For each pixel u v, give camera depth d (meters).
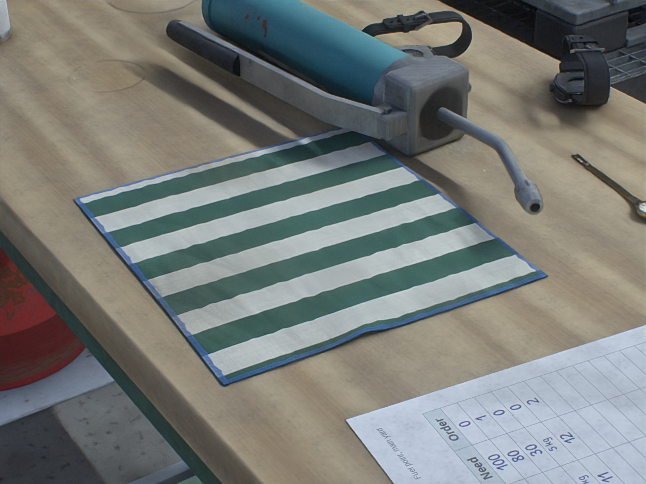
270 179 0.996
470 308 0.850
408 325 0.836
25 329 1.758
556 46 3.037
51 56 1.200
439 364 0.801
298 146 1.041
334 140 1.048
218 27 1.204
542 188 0.980
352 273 0.884
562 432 0.744
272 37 1.131
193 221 0.945
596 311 0.845
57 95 1.130
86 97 1.126
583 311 0.845
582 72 1.118
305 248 0.912
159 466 2.106
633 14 3.264
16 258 1.031
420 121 1.008
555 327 0.831
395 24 1.127
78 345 1.848
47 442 2.160
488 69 1.160
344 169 1.007
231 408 0.768
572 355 0.805
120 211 0.960
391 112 1.001
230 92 1.129
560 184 0.985
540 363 0.799
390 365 0.801
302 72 1.110
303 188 0.983
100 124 1.082
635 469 0.717
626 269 0.886
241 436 0.747
